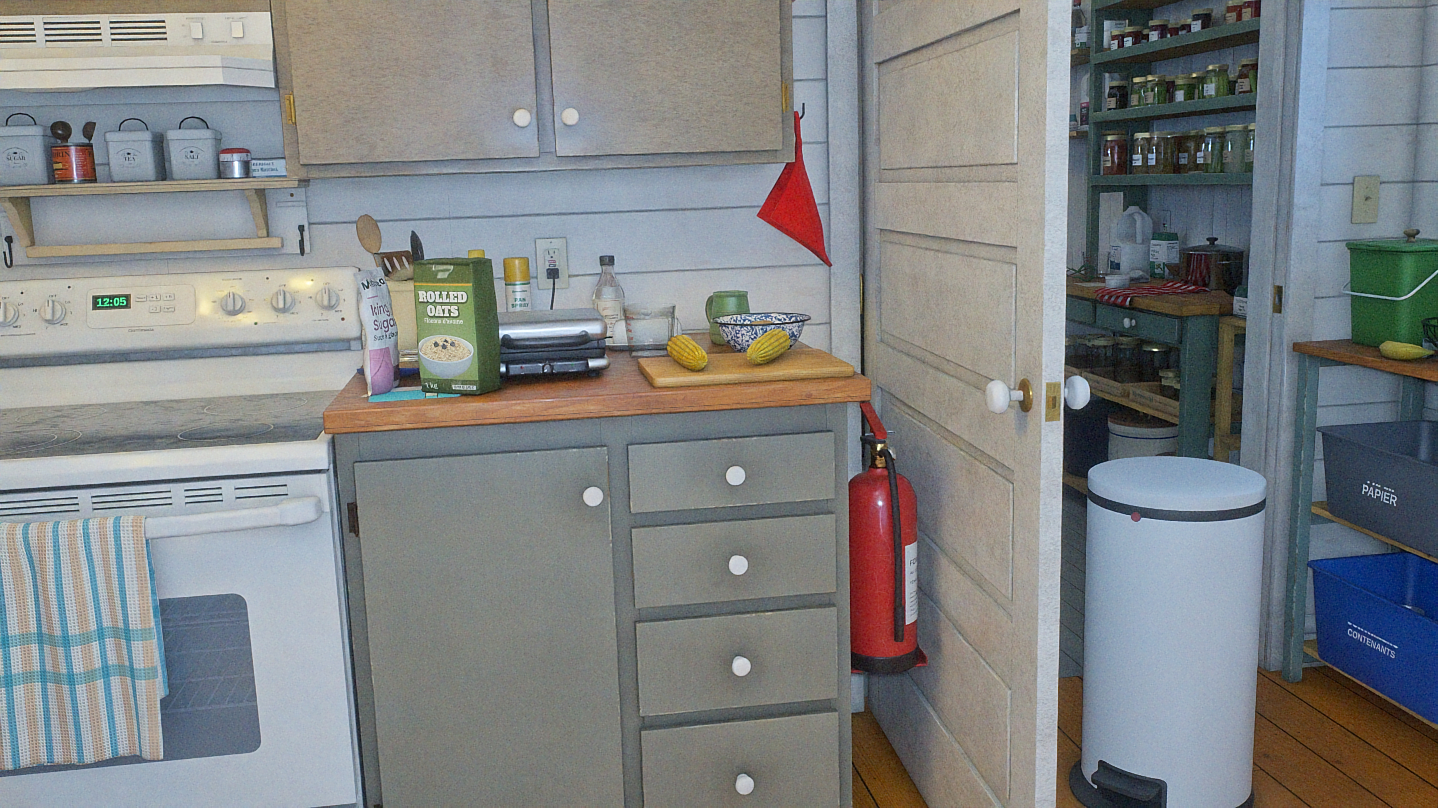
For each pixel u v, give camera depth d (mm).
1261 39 3070
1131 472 2521
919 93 2373
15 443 2114
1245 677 2458
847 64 2767
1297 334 3052
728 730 2266
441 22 2337
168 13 2273
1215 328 3910
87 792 2079
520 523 2139
